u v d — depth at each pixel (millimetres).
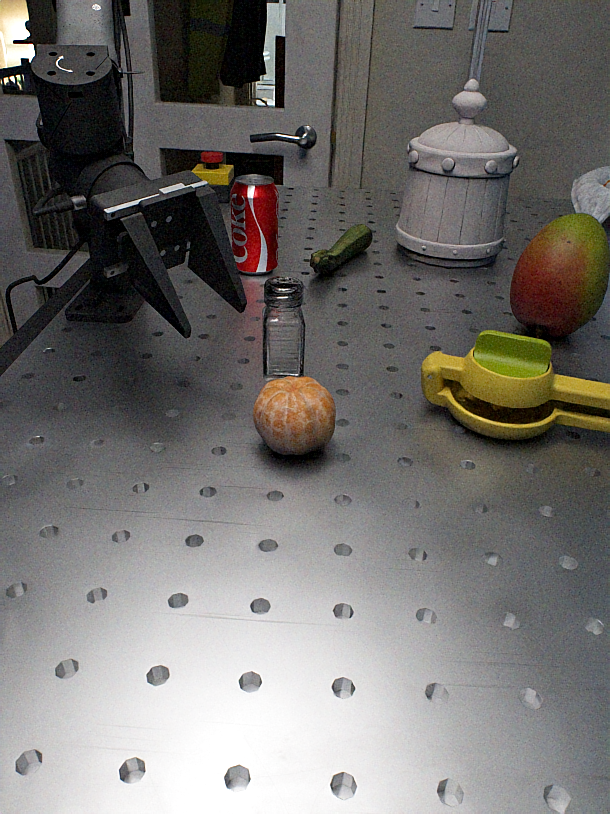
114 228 495
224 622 371
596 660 357
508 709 330
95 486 470
